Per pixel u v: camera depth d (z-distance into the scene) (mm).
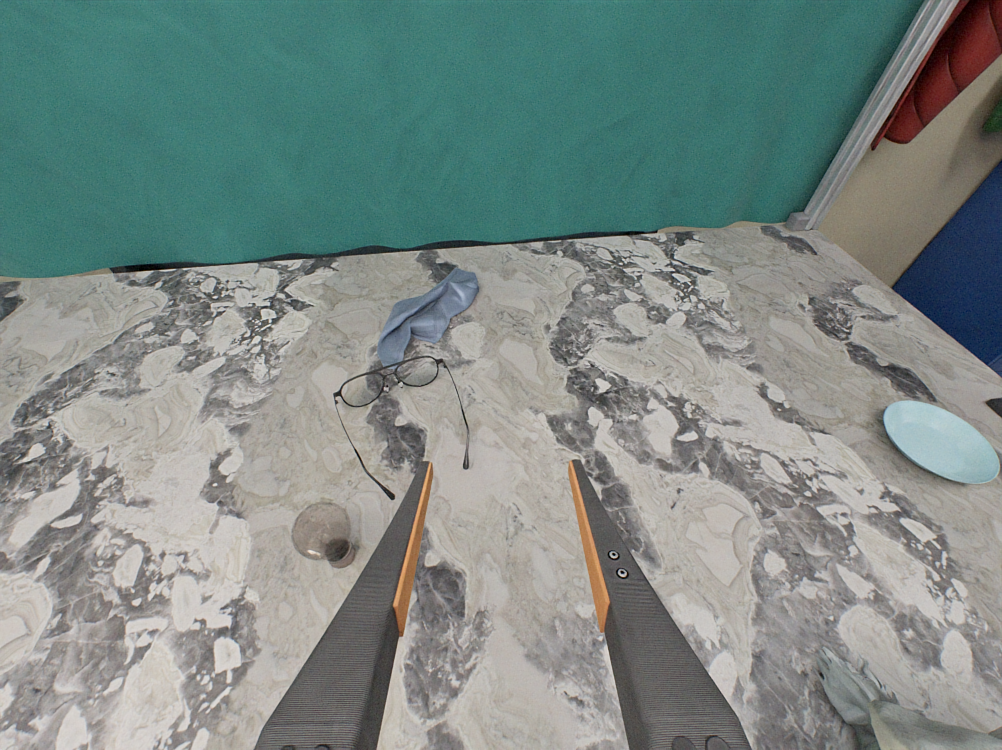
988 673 366
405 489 471
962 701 353
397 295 700
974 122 1321
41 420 522
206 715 338
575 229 833
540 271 753
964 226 1534
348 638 101
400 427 526
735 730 84
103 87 550
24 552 418
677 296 713
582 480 156
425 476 159
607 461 500
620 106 675
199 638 373
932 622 392
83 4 493
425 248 1537
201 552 422
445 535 438
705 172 784
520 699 349
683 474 490
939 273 1627
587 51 615
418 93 626
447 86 621
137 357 596
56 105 557
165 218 688
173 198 662
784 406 560
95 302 674
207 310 666
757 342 641
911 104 1130
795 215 854
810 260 794
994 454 492
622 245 816
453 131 669
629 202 805
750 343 639
